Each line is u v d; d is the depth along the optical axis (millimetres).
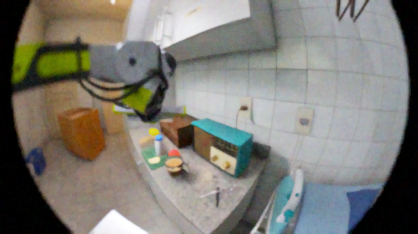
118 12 1660
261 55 533
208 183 369
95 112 1324
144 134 731
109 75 94
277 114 492
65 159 606
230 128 505
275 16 455
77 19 1132
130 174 1056
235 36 381
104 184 703
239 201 272
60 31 837
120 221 124
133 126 812
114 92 2023
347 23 209
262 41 407
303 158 384
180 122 685
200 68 838
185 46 526
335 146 275
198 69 854
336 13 208
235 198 288
